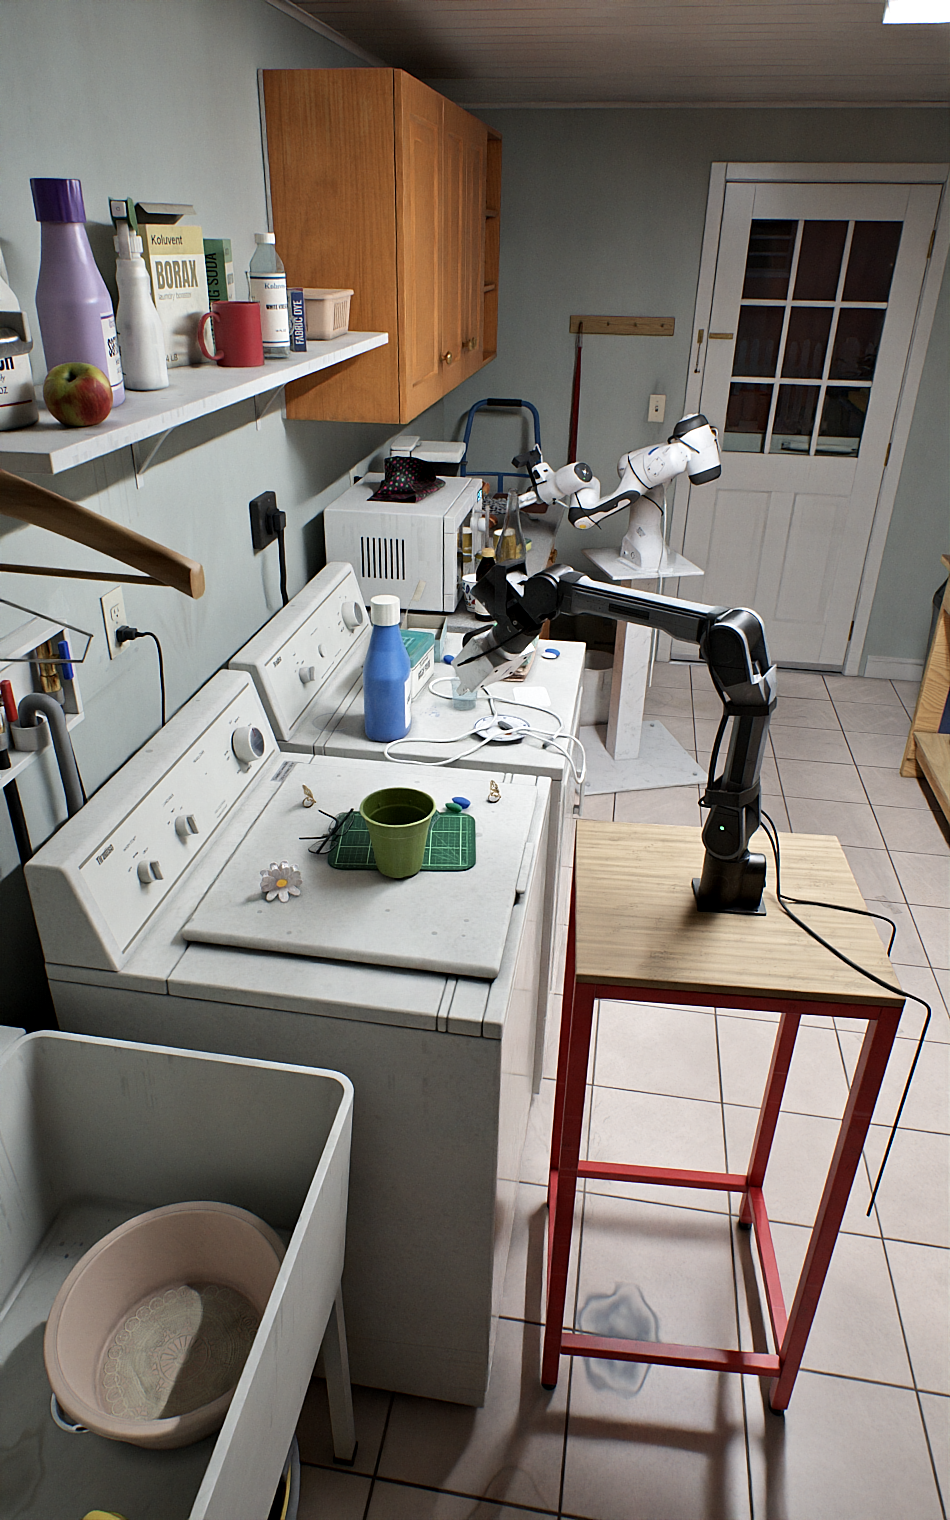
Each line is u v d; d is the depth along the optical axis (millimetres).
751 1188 2004
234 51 2013
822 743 4072
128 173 1657
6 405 1111
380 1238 1554
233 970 1392
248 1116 1347
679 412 4306
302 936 1423
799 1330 1629
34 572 894
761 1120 1933
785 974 1333
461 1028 1320
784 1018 1803
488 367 4356
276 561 2523
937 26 2379
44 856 1335
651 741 4033
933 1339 1871
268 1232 1302
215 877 1591
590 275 4120
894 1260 2015
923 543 4383
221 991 1365
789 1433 1721
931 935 2957
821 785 3760
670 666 4779
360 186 2194
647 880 1523
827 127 3750
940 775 3423
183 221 1864
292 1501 1405
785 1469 1670
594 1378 1798
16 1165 1339
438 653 2385
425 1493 1632
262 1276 1308
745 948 1380
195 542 2043
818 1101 2383
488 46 2723
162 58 1732
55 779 1606
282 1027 1377
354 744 2009
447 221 2666
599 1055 2507
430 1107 1400
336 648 2346
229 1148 1378
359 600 2549
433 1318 1626
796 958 1363
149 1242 1321
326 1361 1521
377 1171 1482
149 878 1460
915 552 4406
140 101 1674
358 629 2508
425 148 2352
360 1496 1627
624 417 4355
